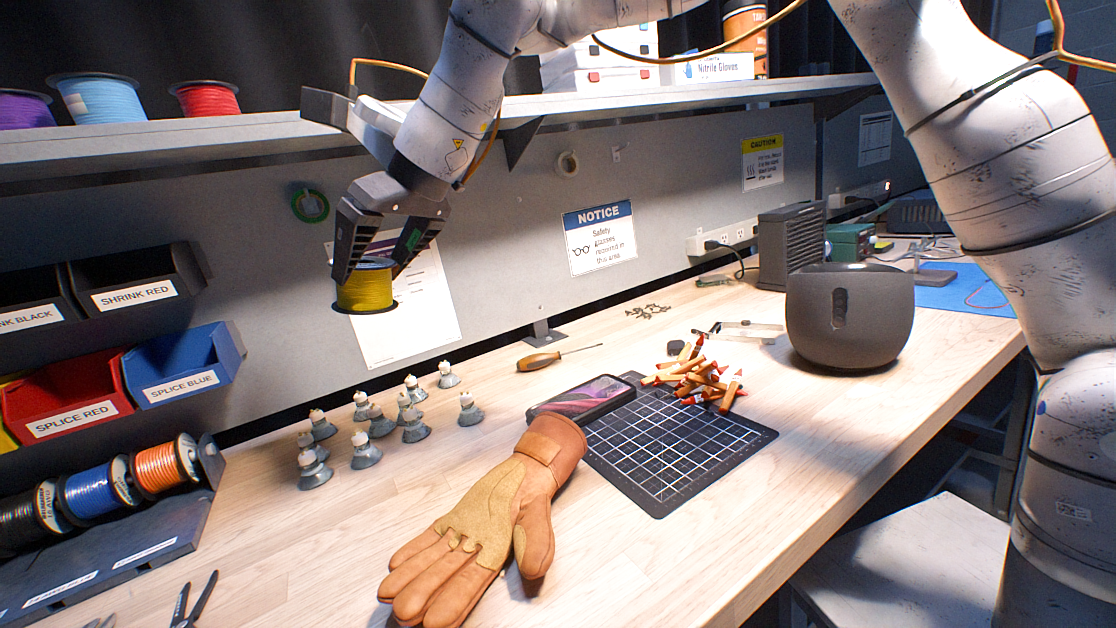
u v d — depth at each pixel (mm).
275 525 549
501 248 947
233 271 706
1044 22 2064
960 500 603
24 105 462
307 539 513
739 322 891
